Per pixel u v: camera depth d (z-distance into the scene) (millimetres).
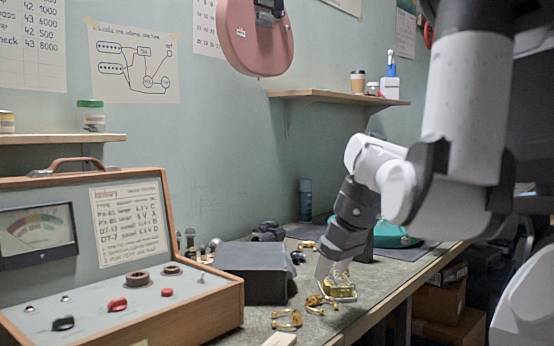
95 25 995
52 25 920
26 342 550
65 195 763
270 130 1537
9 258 676
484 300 2151
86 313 653
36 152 912
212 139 1315
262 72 1271
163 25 1146
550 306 596
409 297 1161
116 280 794
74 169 979
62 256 735
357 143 736
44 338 576
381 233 1303
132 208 856
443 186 485
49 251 721
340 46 1890
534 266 611
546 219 692
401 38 2419
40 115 913
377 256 1234
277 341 719
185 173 1239
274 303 895
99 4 1001
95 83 1005
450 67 479
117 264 817
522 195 647
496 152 459
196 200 1279
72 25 955
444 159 462
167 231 910
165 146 1177
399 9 2368
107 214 815
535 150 590
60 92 942
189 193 1256
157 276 816
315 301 884
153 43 1124
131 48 1073
